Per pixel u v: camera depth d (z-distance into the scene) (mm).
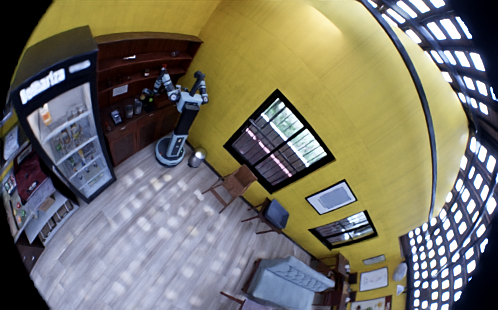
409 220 1454
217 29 1363
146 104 1506
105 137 1109
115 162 1478
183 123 1596
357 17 718
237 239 2345
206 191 2323
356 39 879
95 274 633
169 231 1728
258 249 2471
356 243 2341
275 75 1474
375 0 408
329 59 1139
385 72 902
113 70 856
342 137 1511
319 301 2404
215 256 1935
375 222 1845
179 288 1306
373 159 1436
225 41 1433
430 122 608
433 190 810
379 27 652
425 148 945
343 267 2401
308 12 921
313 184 2022
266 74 1506
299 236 2855
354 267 2853
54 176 479
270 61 1404
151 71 1333
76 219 808
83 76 334
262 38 1279
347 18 782
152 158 2106
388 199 1548
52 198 425
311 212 2330
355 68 1060
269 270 1918
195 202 2249
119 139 1288
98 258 805
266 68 1466
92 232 927
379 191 1576
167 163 2078
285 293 1763
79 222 830
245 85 1676
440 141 744
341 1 680
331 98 1352
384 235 1875
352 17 747
